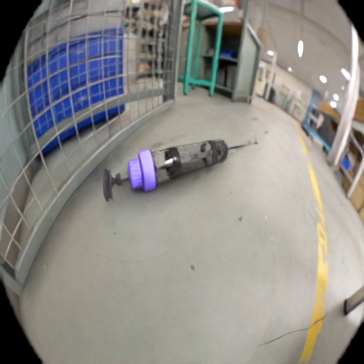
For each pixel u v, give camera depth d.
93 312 0.095
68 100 0.319
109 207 0.224
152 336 0.103
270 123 1.025
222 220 0.246
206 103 0.938
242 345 0.096
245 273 0.176
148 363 0.074
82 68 0.305
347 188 0.510
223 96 1.460
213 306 0.142
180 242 0.206
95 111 0.398
